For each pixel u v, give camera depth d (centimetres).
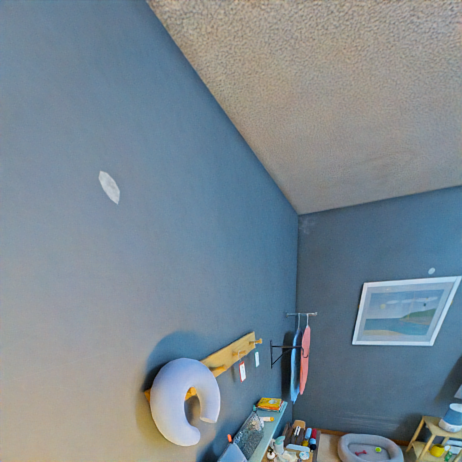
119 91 38.3
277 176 109.5
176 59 48.3
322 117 72.5
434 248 159.8
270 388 167.5
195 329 68.4
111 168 38.8
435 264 164.6
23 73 27.6
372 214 160.2
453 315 178.8
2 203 27.4
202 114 58.2
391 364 217.8
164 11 42.1
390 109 71.3
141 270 47.4
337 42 50.0
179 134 52.0
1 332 28.9
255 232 101.0
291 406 283.4
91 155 35.7
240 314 98.0
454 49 53.6
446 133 85.9
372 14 45.2
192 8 42.0
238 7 42.4
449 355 196.4
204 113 58.9
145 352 51.5
